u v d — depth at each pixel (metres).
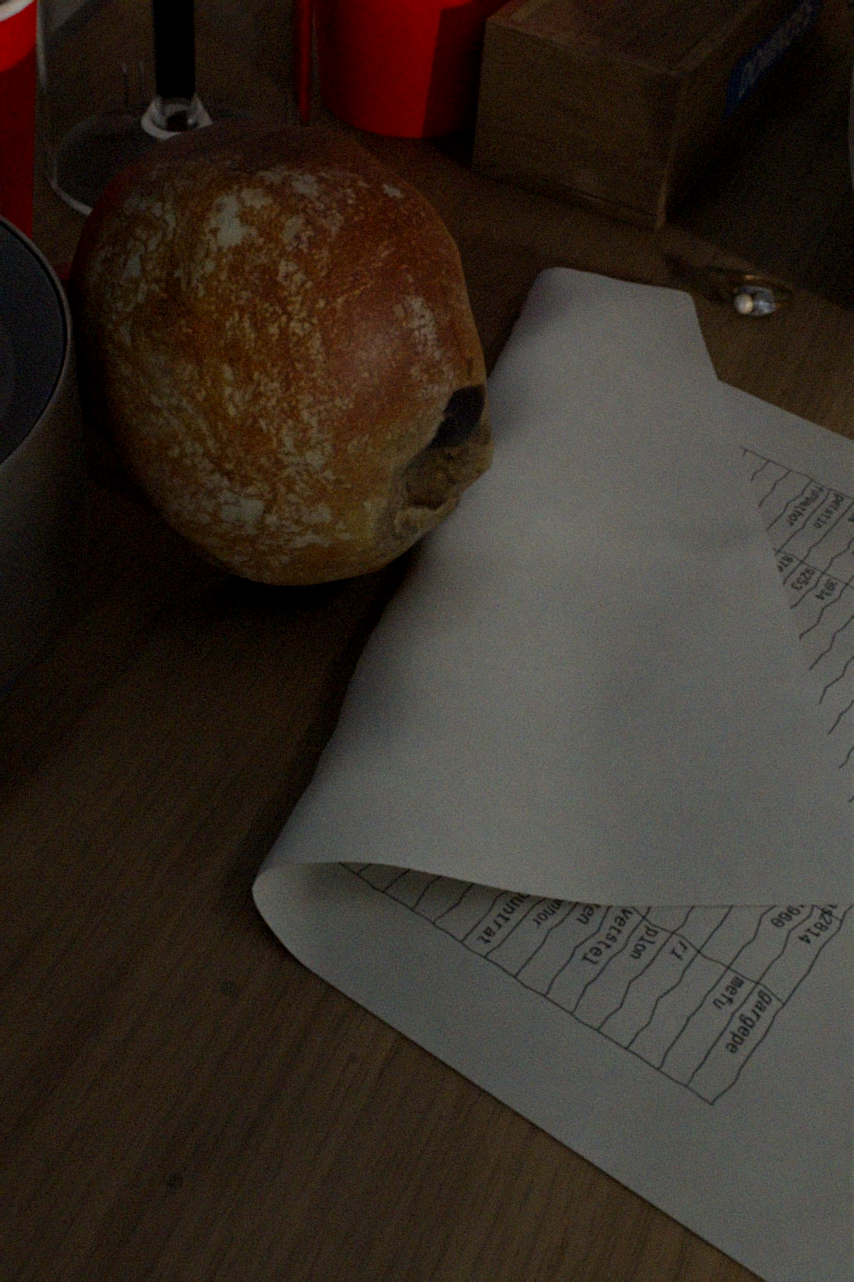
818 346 0.471
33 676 0.354
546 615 0.375
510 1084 0.292
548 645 0.368
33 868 0.317
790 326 0.478
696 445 0.430
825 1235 0.276
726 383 0.454
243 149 0.325
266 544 0.340
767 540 0.405
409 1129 0.284
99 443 0.412
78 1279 0.261
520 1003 0.304
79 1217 0.268
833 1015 0.308
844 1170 0.285
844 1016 0.308
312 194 0.314
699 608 0.385
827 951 0.318
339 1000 0.302
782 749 0.354
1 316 0.338
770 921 0.322
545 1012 0.303
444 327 0.320
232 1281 0.263
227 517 0.334
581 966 0.311
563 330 0.445
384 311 0.312
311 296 0.309
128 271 0.324
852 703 0.367
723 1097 0.293
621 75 0.483
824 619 0.387
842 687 0.371
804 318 0.481
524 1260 0.269
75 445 0.324
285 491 0.327
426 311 0.317
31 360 0.323
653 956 0.314
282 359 0.310
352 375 0.313
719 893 0.325
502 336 0.461
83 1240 0.266
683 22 0.513
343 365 0.312
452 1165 0.280
